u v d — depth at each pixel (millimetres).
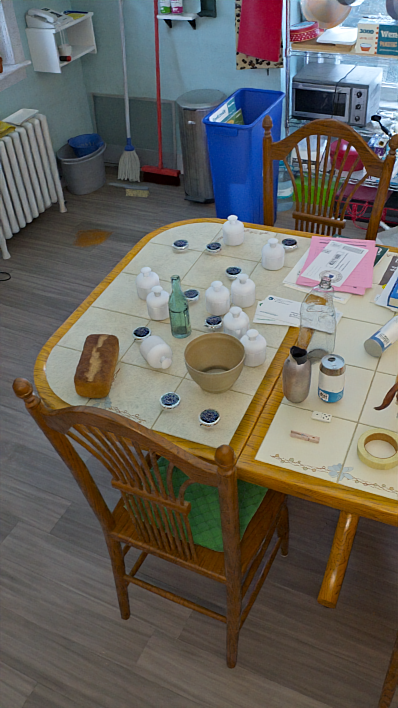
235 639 1801
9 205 3632
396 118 3678
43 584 2151
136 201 4146
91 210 4098
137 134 4344
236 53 3609
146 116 4266
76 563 2204
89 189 4264
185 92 3815
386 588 2056
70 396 1737
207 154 3843
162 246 2278
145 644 1973
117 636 1998
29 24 3666
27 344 3123
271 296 2002
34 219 4064
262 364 1781
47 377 1801
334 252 2148
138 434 1205
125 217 3997
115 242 3780
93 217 4027
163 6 3643
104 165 4332
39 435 2667
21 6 3616
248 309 1971
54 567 2197
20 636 2016
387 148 3592
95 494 1645
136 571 2012
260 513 1775
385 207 3647
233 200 3373
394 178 3678
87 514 2355
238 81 3823
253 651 1934
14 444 2638
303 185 2354
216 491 1834
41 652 1973
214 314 1952
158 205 4084
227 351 1749
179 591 2101
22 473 2520
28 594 2126
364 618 1986
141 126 4297
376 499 1422
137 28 3891
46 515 2363
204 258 2201
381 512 1407
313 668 1882
